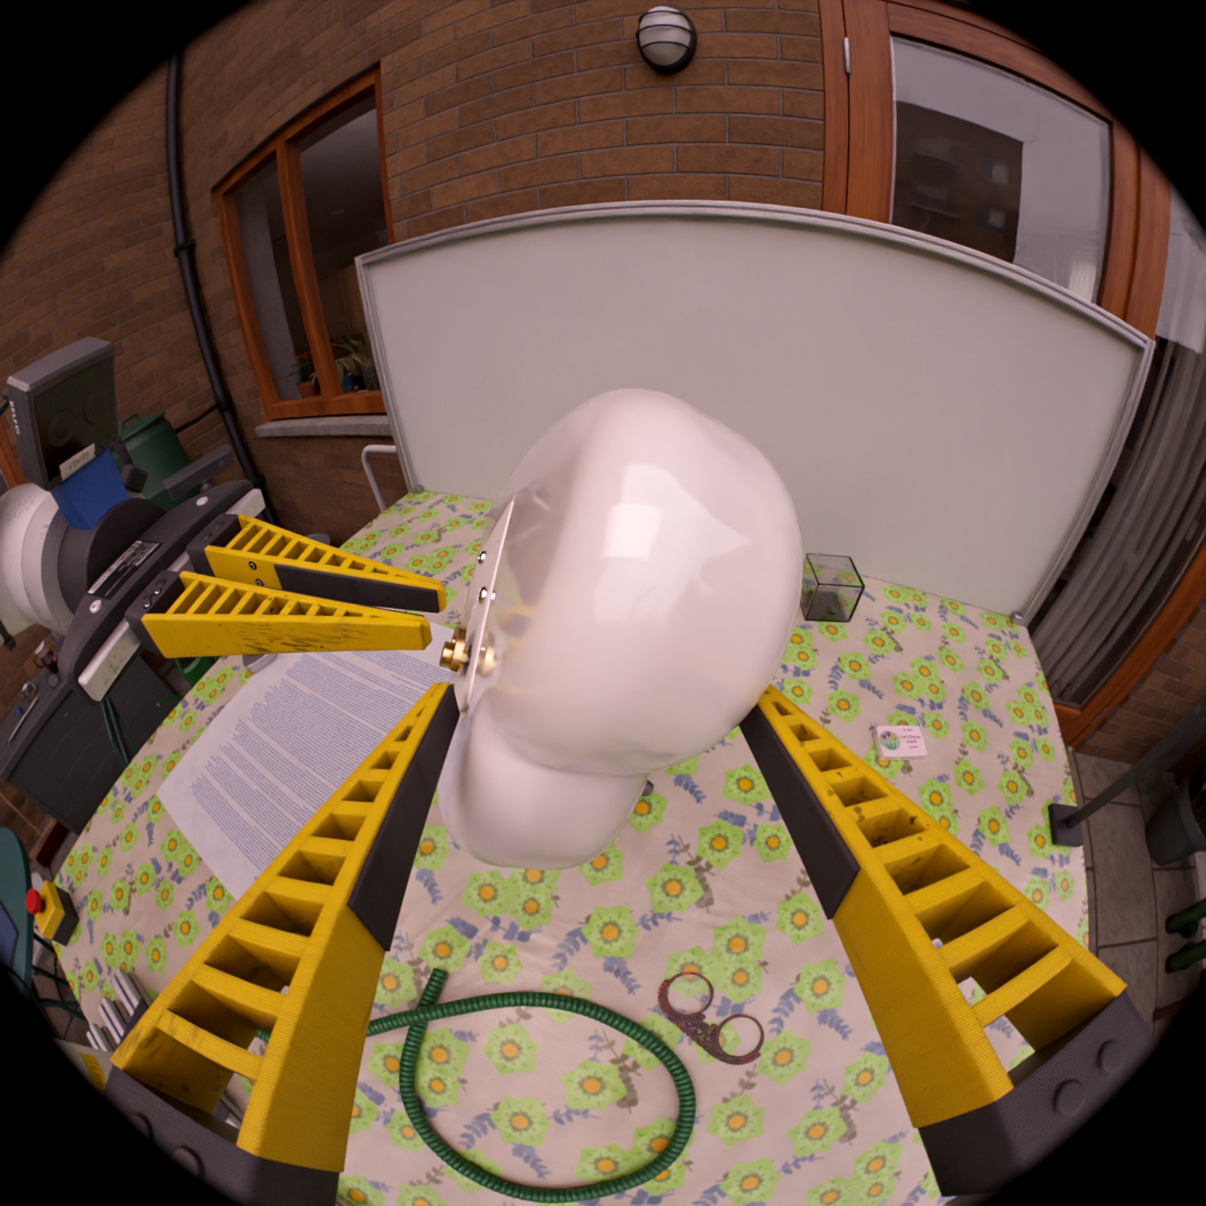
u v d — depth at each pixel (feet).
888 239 1.242
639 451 0.212
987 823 1.253
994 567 1.977
